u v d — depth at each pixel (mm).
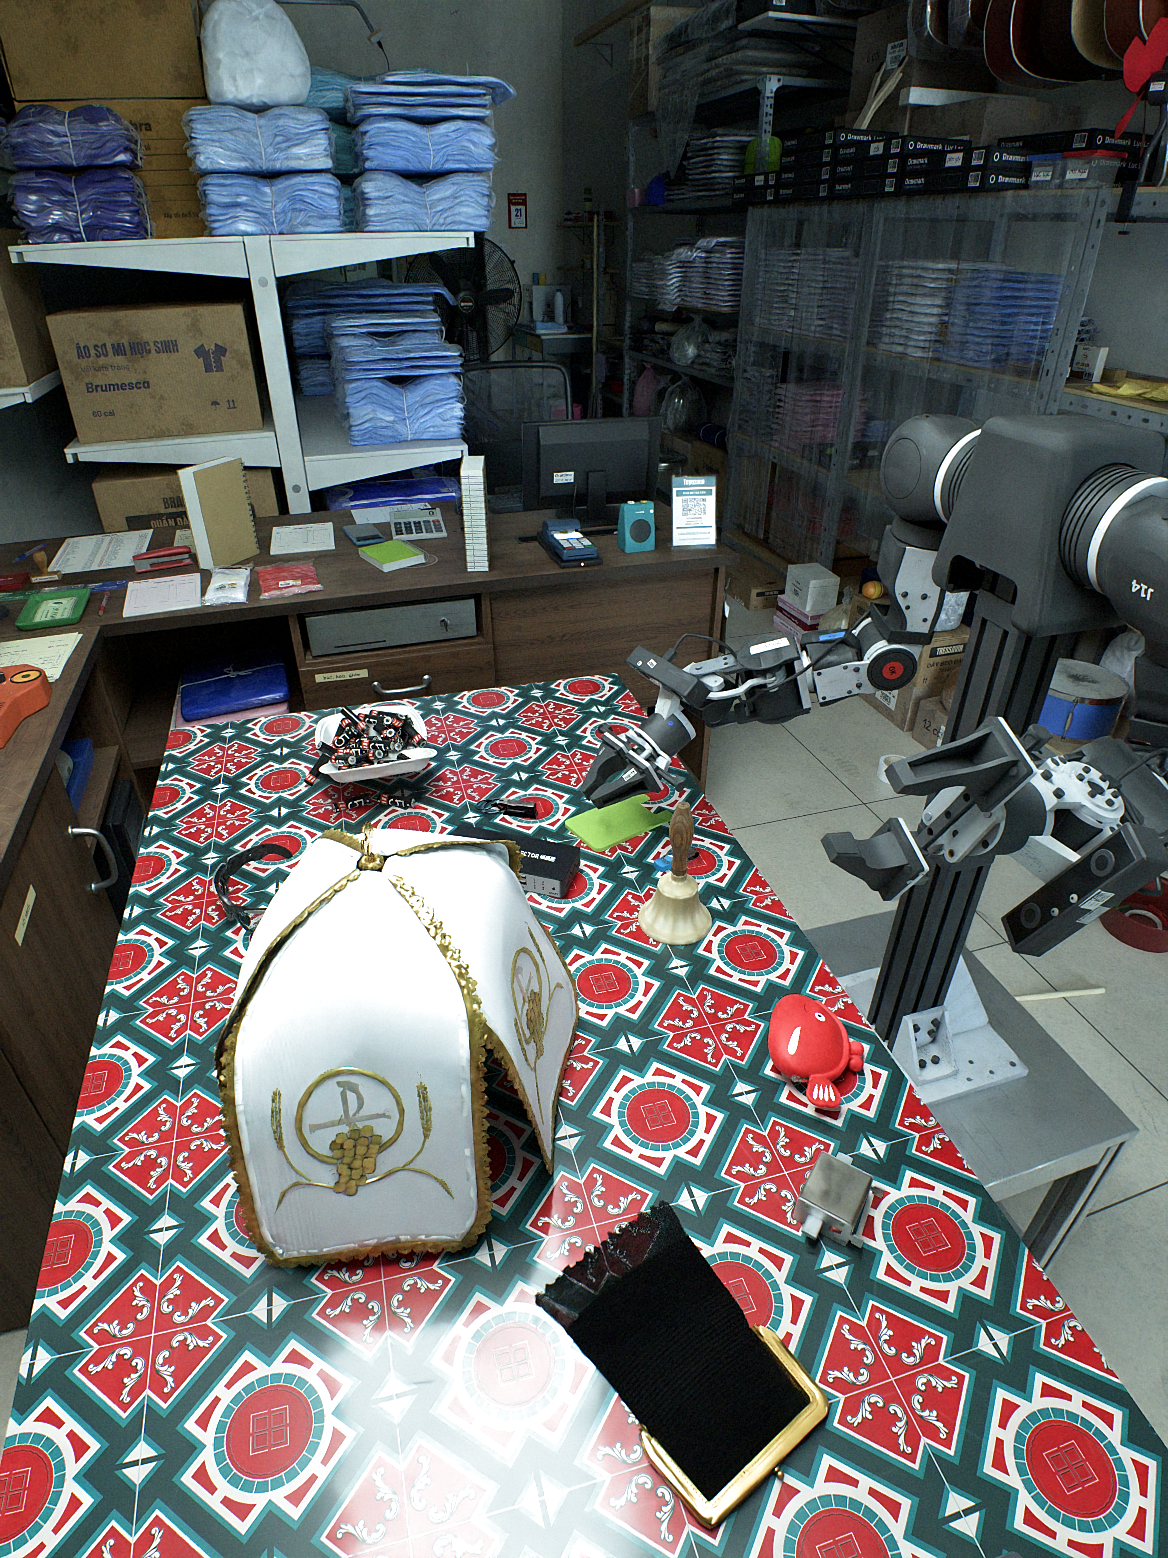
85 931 1260
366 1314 601
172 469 2287
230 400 2167
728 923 953
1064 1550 478
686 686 959
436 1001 565
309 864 629
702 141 3855
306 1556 481
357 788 1185
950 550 796
